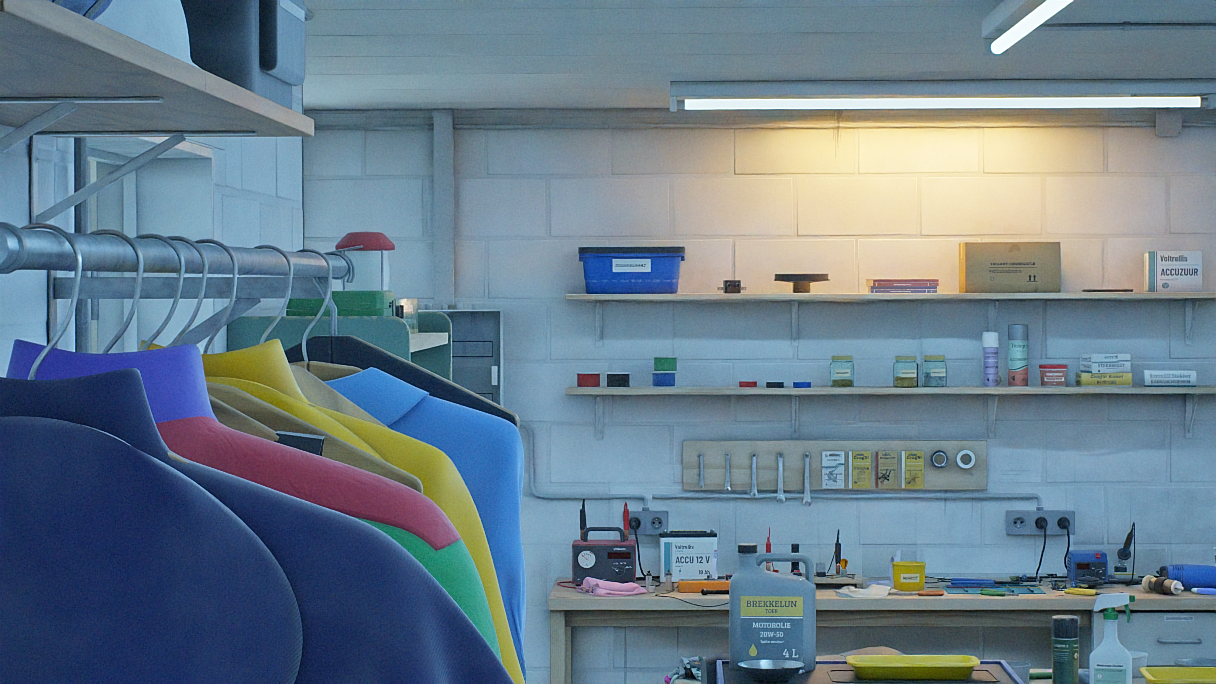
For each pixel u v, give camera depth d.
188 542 1.710
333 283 9.257
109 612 1.710
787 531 9.228
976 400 9.206
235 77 2.900
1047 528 9.150
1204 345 9.182
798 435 9.223
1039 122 9.163
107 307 4.397
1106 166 9.184
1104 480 9.197
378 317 4.511
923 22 6.232
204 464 1.929
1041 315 9.195
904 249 9.203
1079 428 9.197
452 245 9.202
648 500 9.239
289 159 5.257
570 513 9.247
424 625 1.731
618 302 9.233
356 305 4.558
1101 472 9.197
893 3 5.809
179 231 4.393
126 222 4.382
